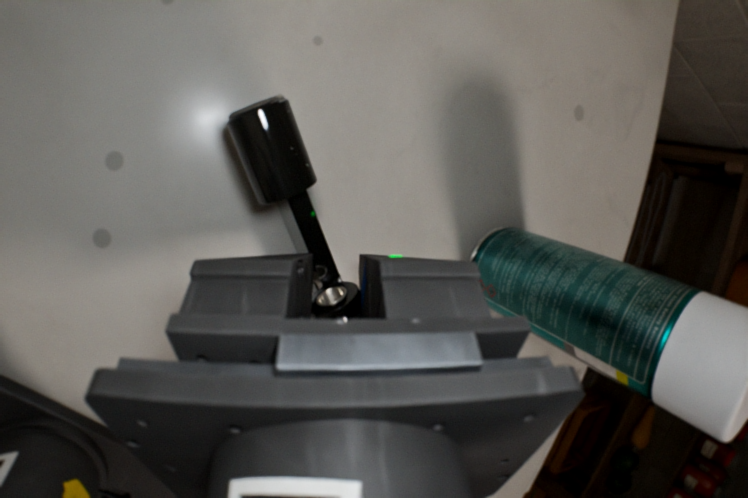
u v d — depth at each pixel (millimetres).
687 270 1744
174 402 63
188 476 89
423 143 235
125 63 150
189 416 67
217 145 183
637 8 299
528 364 84
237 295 89
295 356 74
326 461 64
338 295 183
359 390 70
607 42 289
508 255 246
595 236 341
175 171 176
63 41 134
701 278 1672
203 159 181
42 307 158
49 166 146
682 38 806
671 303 157
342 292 181
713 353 132
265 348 80
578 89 285
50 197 149
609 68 297
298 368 72
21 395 154
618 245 365
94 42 140
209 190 187
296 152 142
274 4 174
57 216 153
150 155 169
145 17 148
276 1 174
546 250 230
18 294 151
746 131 1121
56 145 145
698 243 1707
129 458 188
